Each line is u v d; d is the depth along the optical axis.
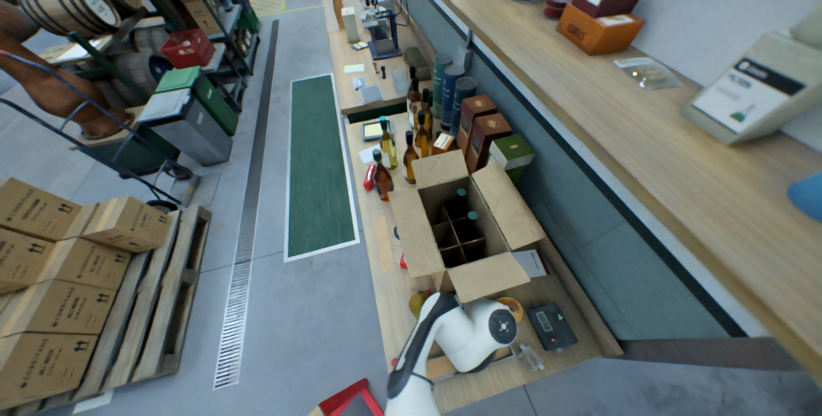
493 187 0.662
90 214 1.500
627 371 1.287
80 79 1.812
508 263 0.551
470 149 0.976
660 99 0.377
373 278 0.873
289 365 1.383
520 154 0.745
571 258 0.803
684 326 0.511
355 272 1.672
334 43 1.794
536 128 0.812
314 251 1.772
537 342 0.736
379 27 1.668
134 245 1.613
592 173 0.641
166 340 1.375
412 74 1.133
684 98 0.376
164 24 2.863
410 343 0.451
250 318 1.537
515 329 0.482
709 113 0.324
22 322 1.149
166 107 1.876
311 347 1.428
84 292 1.377
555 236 0.856
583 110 0.372
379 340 1.431
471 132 0.950
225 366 1.449
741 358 0.428
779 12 0.307
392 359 0.717
